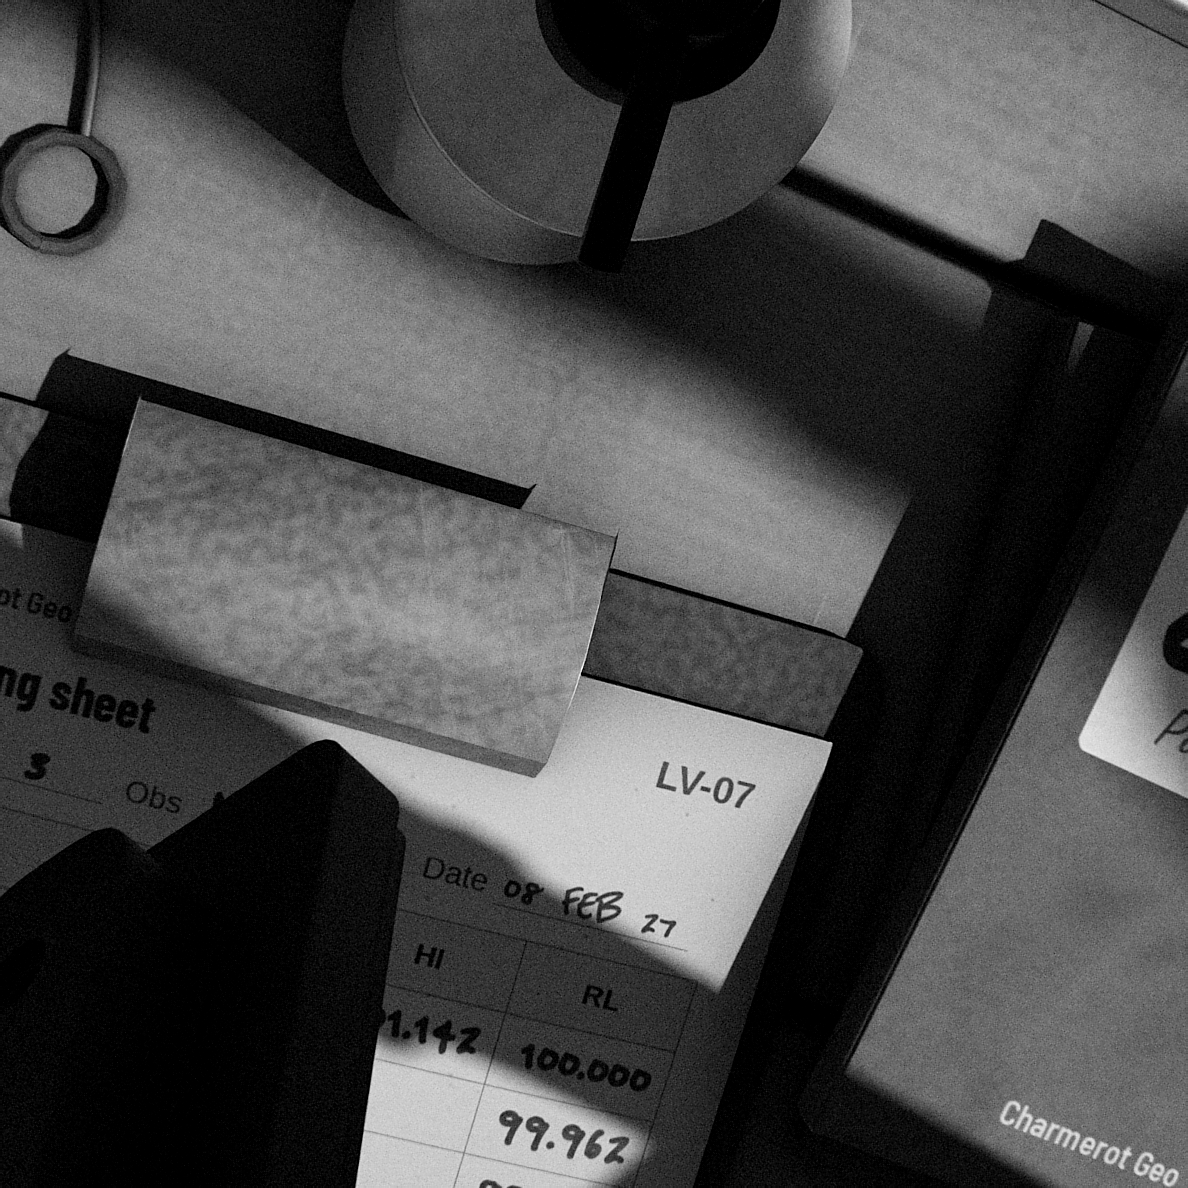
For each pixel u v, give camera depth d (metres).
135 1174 0.109
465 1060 0.465
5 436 0.435
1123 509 0.450
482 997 0.464
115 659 0.440
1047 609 0.456
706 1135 0.476
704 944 0.470
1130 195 0.469
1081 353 0.458
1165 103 0.468
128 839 0.125
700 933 0.470
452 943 0.462
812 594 0.470
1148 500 0.450
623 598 0.460
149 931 0.120
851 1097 0.457
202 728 0.447
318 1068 0.113
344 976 0.119
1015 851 0.456
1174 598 0.454
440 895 0.460
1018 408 0.472
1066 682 0.453
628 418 0.459
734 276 0.458
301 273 0.444
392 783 0.455
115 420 0.442
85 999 0.113
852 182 0.460
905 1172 0.476
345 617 0.434
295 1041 0.112
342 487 0.434
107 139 0.434
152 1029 0.116
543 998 0.466
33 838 0.445
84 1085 0.110
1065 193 0.467
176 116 0.436
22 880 0.130
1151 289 0.473
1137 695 0.456
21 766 0.442
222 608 0.431
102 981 0.115
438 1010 0.463
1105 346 0.459
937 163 0.462
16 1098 0.111
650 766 0.463
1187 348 0.448
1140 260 0.472
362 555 0.434
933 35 0.458
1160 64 0.467
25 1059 0.113
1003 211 0.465
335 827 0.126
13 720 0.441
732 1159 0.481
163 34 0.433
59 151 0.433
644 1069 0.472
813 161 0.458
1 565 0.437
